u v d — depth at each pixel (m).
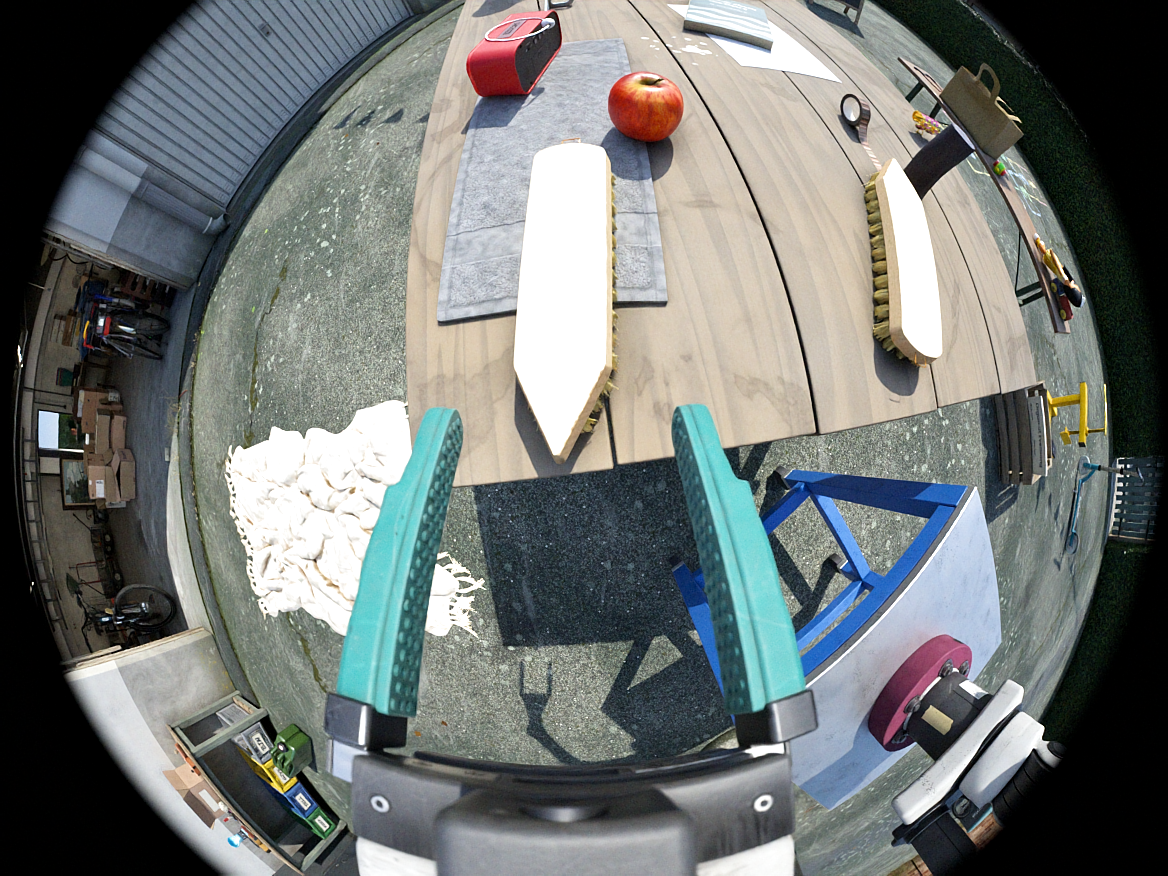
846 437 0.912
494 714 0.951
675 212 0.245
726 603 0.076
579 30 0.276
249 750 0.794
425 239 0.263
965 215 0.213
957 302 0.214
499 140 0.261
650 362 0.240
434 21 1.308
